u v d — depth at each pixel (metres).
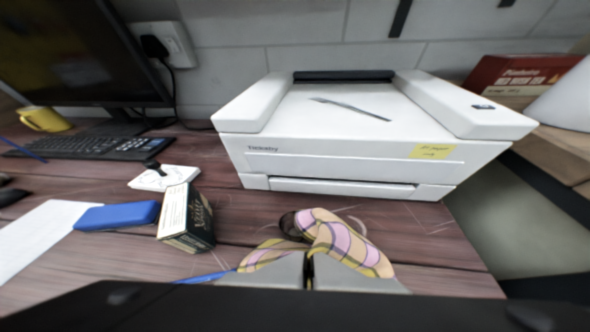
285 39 0.456
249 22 0.436
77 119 0.718
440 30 0.407
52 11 0.363
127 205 0.304
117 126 0.622
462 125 0.203
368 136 0.223
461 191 0.416
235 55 0.500
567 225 0.241
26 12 0.370
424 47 0.436
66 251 0.272
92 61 0.440
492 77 0.335
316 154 0.255
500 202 0.328
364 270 0.223
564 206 0.217
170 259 0.257
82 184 0.396
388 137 0.220
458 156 0.228
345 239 0.152
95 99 0.536
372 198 0.342
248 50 0.486
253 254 0.231
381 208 0.317
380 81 0.424
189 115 0.696
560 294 0.213
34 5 0.358
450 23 0.396
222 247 0.269
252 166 0.295
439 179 0.267
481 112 0.205
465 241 0.264
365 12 0.397
